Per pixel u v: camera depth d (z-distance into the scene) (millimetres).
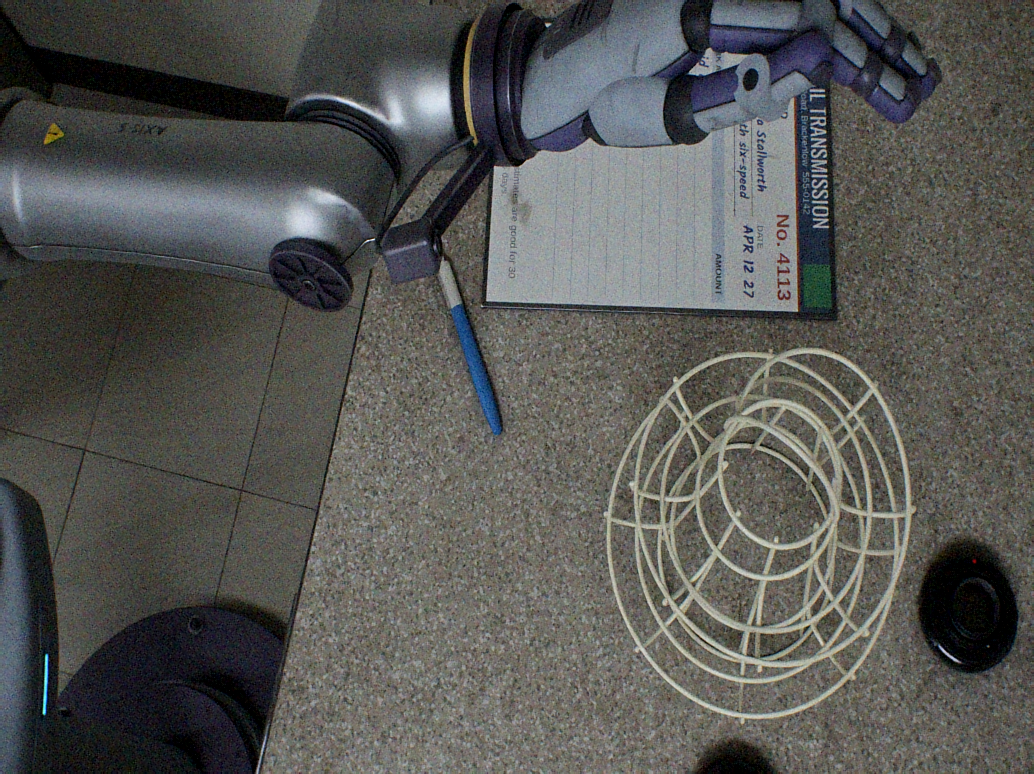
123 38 1983
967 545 880
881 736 847
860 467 903
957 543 881
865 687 858
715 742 855
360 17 571
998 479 892
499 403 941
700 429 825
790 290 944
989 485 891
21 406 2004
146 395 1991
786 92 459
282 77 1961
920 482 896
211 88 2046
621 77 503
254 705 1784
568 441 928
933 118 979
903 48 485
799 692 860
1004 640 839
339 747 876
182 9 1857
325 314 2006
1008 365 916
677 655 875
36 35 2051
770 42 471
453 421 940
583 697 872
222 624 1823
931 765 839
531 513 914
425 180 1002
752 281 949
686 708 864
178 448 1960
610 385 938
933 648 852
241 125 566
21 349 2035
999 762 836
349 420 948
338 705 885
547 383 943
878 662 862
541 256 971
